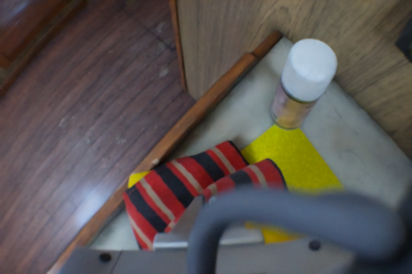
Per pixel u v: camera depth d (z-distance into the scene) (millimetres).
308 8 355
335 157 416
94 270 104
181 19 686
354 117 431
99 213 335
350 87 425
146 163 353
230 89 408
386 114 402
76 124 1218
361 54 349
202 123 405
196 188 352
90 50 1287
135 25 1333
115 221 368
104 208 337
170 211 343
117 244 362
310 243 123
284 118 373
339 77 427
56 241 1107
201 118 387
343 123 427
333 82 438
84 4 1303
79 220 1141
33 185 1140
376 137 430
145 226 343
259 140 405
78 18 1312
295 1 362
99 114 1238
